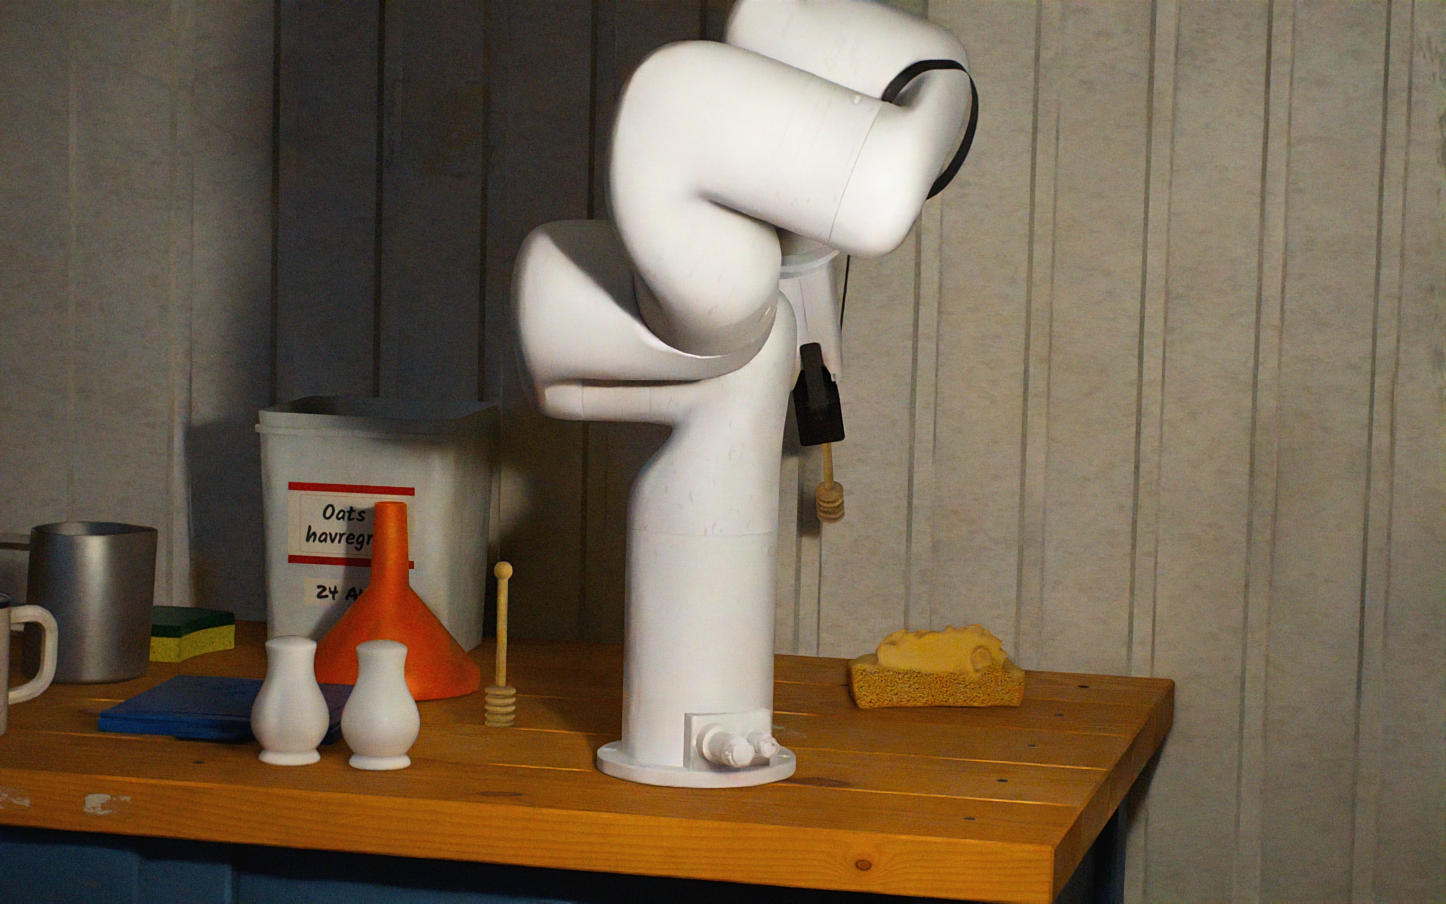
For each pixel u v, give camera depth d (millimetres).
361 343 2816
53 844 2264
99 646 2540
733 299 2031
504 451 2798
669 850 2145
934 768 2319
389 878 2245
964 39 2686
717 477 2225
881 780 2275
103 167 2851
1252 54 2639
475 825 2171
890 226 1953
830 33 2043
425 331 2803
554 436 2788
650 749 2252
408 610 2541
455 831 2175
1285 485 2663
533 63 2763
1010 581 2717
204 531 2861
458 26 2774
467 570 2687
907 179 1946
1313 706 2674
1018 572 2717
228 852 2253
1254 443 2671
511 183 2776
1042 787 2267
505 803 2173
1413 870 2669
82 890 2263
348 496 2627
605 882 2213
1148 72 2657
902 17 2058
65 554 2534
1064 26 2668
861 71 2039
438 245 2794
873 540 2738
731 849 2136
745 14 2055
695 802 2191
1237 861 2704
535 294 2115
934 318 2718
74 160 2862
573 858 2159
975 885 2105
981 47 2683
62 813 2232
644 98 1955
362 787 2210
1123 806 2668
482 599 2741
